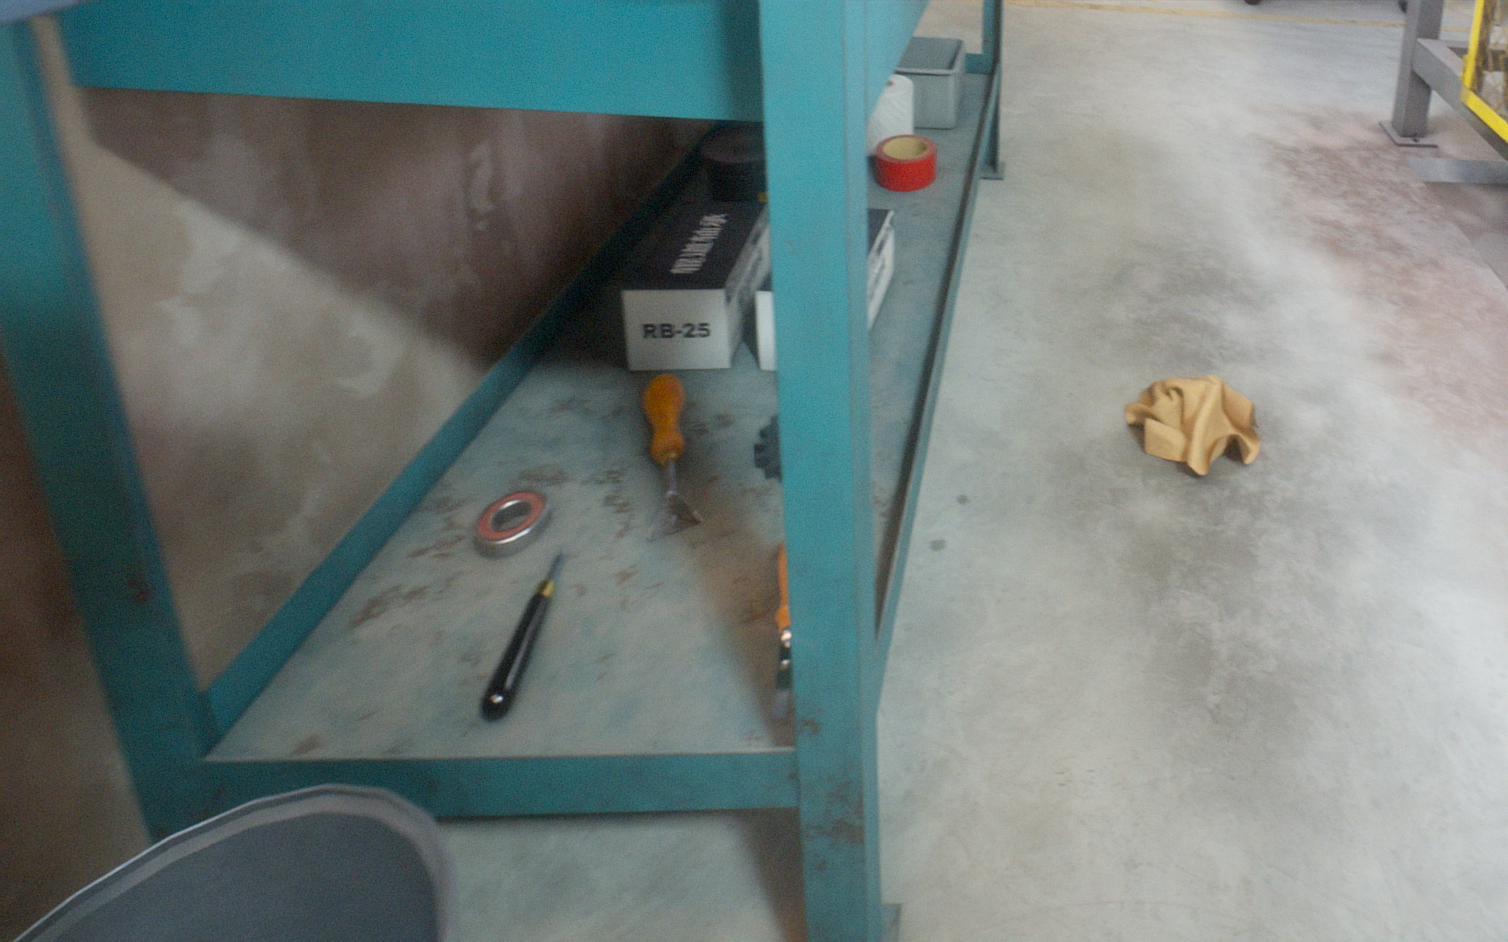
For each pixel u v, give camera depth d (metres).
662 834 0.766
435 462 0.828
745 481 0.873
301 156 0.715
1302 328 1.579
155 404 0.597
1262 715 0.923
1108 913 0.748
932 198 1.443
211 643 0.644
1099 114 2.397
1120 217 1.889
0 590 0.505
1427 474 1.271
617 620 0.723
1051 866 0.776
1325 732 0.911
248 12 0.502
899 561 0.775
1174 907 0.756
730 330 1.021
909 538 0.832
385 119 0.809
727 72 0.544
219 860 0.519
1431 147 2.396
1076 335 1.500
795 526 0.558
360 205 0.782
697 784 0.604
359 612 0.702
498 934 0.687
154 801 0.553
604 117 1.223
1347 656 0.995
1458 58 2.215
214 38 0.503
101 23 0.493
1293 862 0.797
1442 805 0.853
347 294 0.769
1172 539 1.126
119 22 0.494
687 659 0.700
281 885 0.537
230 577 0.659
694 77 0.542
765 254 1.174
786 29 0.482
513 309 1.022
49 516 0.531
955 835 0.791
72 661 0.546
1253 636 1.008
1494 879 0.796
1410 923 0.759
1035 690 0.925
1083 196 1.960
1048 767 0.855
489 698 0.632
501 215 0.993
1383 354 1.528
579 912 0.707
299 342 0.719
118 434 0.534
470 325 0.944
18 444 0.513
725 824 0.779
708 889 0.733
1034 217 1.854
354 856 0.545
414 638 0.688
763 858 0.758
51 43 0.525
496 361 0.992
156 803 0.554
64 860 0.542
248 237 0.668
